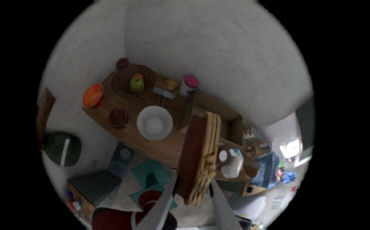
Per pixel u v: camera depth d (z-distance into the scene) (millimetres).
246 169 427
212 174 52
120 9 125
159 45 375
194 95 411
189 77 447
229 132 516
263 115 444
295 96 144
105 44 258
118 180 793
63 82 122
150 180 741
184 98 528
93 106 297
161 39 339
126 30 296
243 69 309
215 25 199
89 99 326
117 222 73
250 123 582
